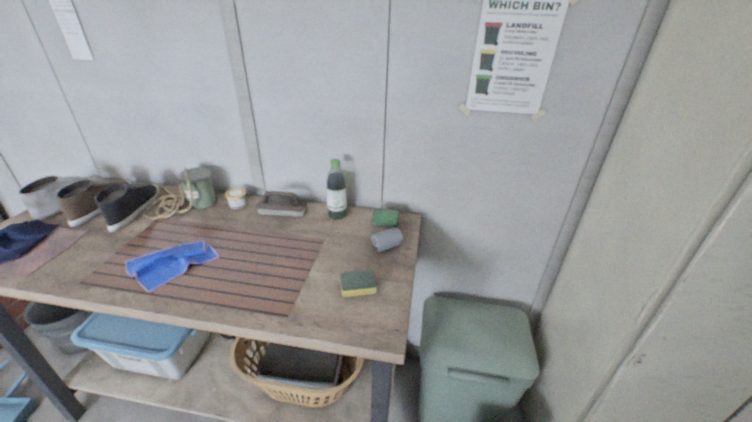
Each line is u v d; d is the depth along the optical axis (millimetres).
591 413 1024
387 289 990
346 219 1272
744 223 646
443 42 1004
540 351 1428
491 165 1174
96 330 1381
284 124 1226
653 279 803
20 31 1214
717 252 685
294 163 1303
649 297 810
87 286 977
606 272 1004
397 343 845
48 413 1525
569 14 918
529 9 924
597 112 1031
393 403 1591
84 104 1327
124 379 1462
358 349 836
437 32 993
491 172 1187
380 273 1043
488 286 1455
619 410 988
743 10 645
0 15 1196
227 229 1207
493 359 1207
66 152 1468
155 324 1410
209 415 1354
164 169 1425
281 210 1267
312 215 1288
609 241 1007
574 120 1054
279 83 1152
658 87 866
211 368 1510
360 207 1340
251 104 1208
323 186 1335
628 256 908
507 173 1179
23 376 1596
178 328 1396
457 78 1048
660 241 794
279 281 1007
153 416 1524
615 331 927
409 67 1056
